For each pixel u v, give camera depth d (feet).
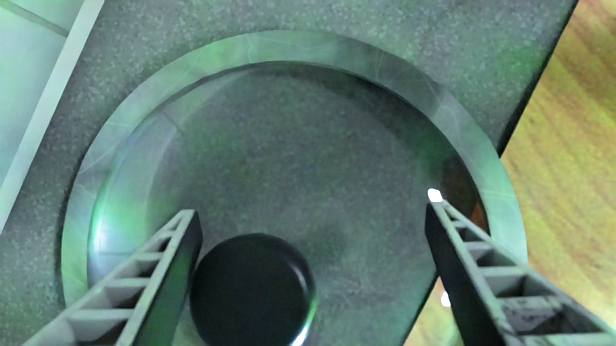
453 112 0.476
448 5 0.508
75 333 0.293
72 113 0.559
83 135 0.557
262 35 0.502
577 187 0.488
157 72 0.518
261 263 0.355
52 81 0.546
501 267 0.313
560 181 0.490
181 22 0.542
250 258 0.356
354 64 0.487
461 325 0.320
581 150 0.488
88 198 0.526
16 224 0.569
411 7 0.512
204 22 0.539
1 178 0.544
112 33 0.552
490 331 0.265
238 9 0.534
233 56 0.504
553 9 0.495
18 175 0.559
